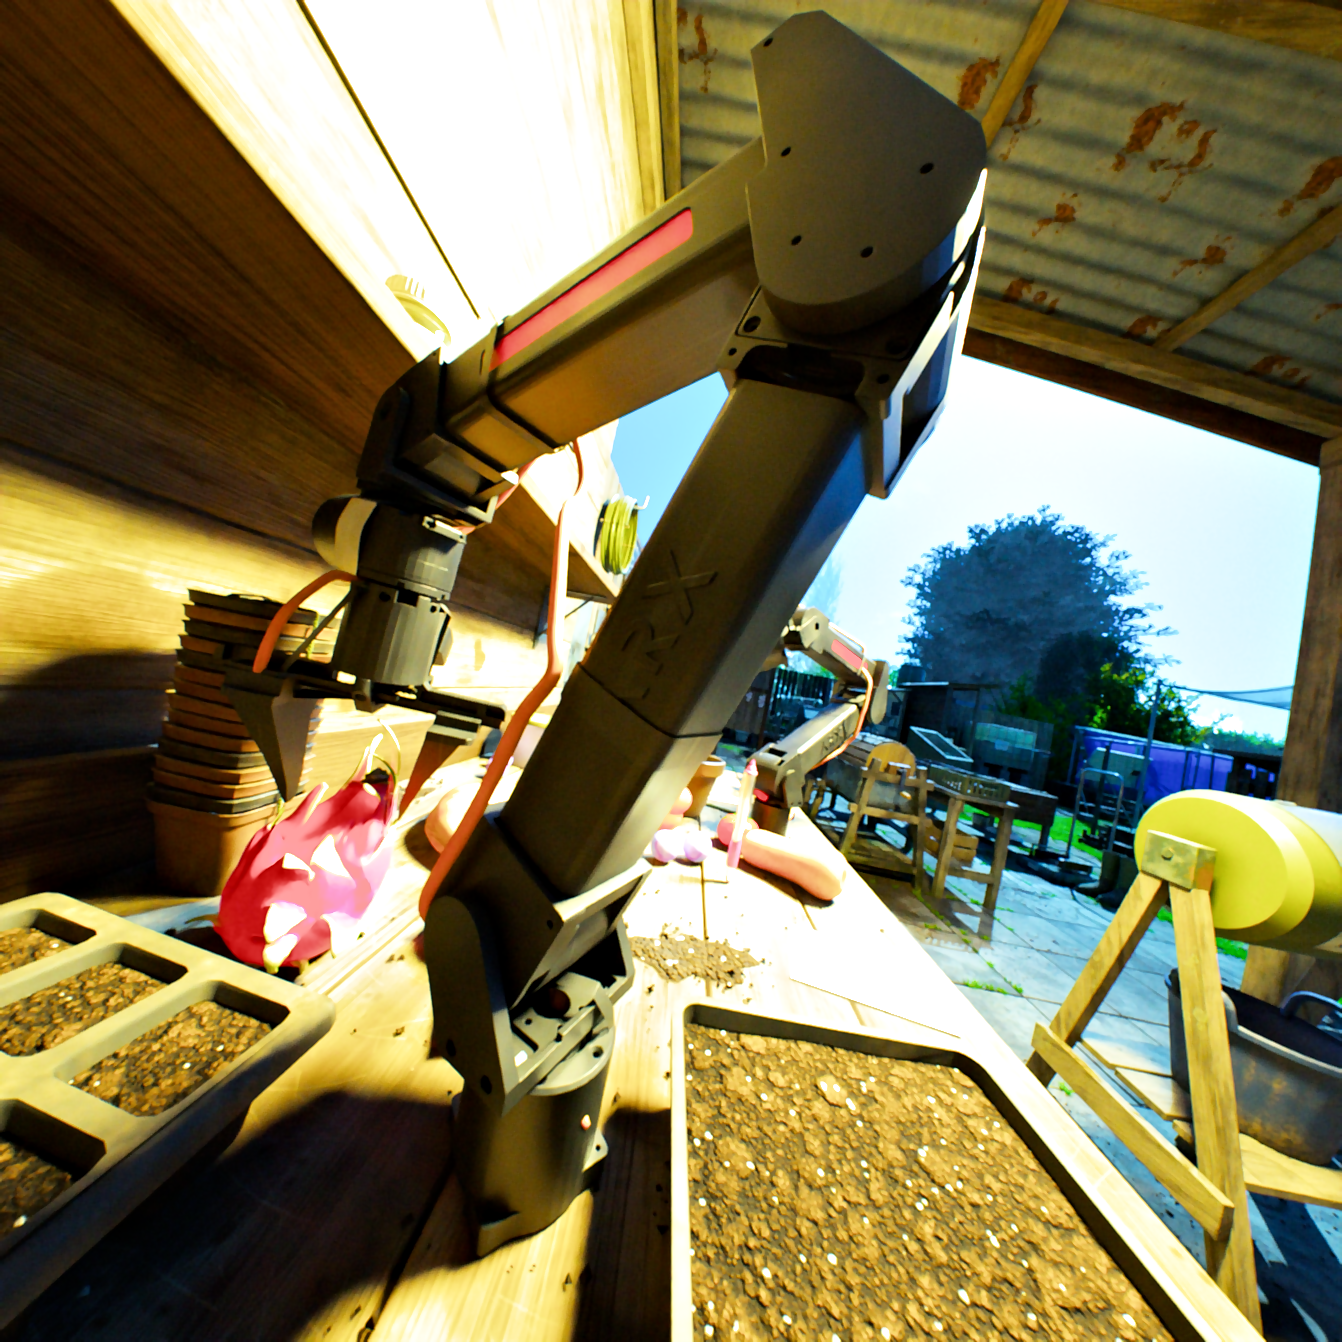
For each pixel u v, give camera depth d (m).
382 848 0.263
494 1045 0.130
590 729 0.143
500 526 0.605
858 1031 0.210
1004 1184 0.150
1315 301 0.980
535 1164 0.141
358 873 0.246
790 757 0.618
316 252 0.193
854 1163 0.152
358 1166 0.151
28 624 0.235
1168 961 2.135
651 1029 0.245
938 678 16.954
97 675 0.270
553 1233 0.144
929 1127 0.171
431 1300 0.122
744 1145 0.152
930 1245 0.129
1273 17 0.607
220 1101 0.124
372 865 0.254
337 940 0.223
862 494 0.146
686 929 0.362
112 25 0.120
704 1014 0.210
